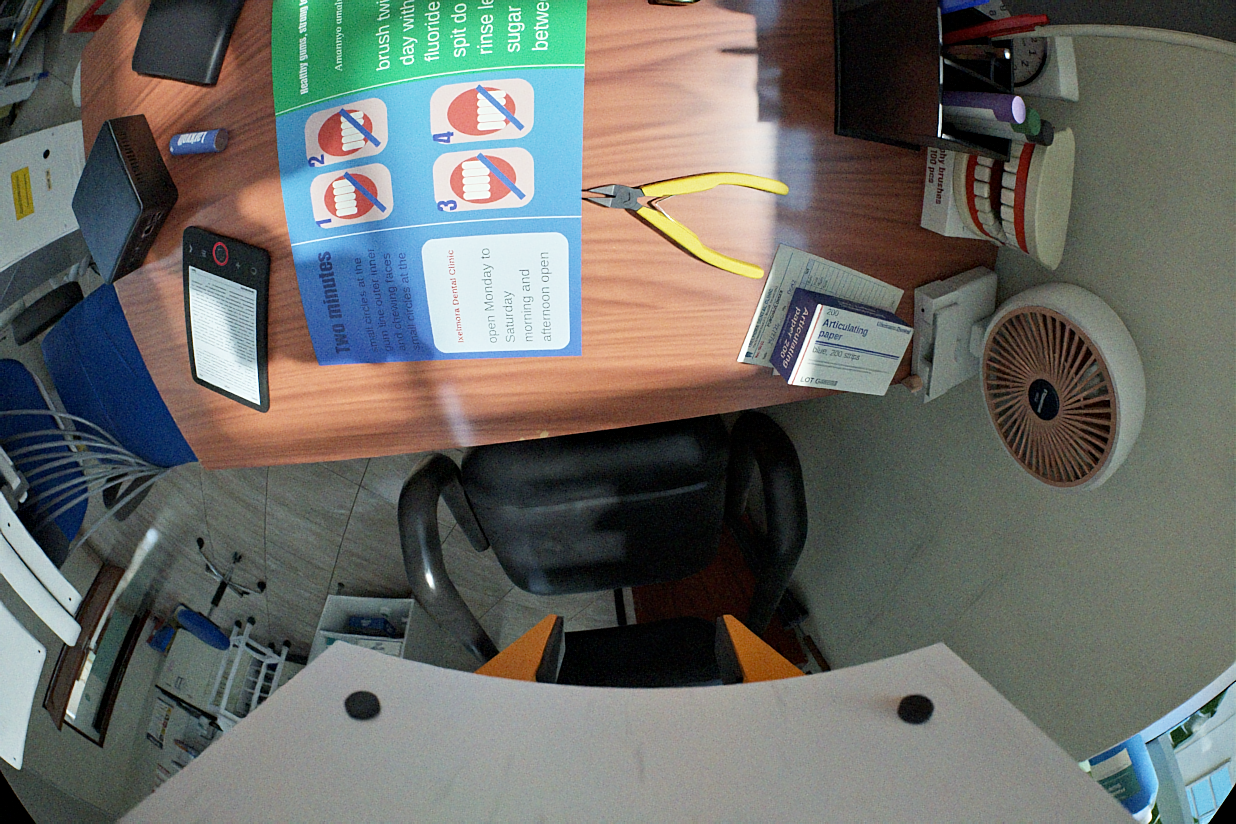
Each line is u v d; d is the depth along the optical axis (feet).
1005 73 0.437
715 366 1.136
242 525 4.665
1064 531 0.806
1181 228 0.287
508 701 0.173
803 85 0.745
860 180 0.878
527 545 2.510
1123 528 0.553
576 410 1.163
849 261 1.001
